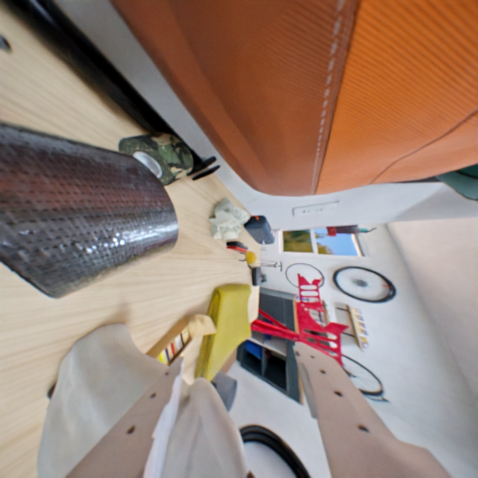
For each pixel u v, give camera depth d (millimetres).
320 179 91
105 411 52
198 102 55
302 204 357
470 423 1145
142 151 103
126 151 107
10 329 68
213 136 69
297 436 1083
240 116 55
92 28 106
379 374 1482
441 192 256
